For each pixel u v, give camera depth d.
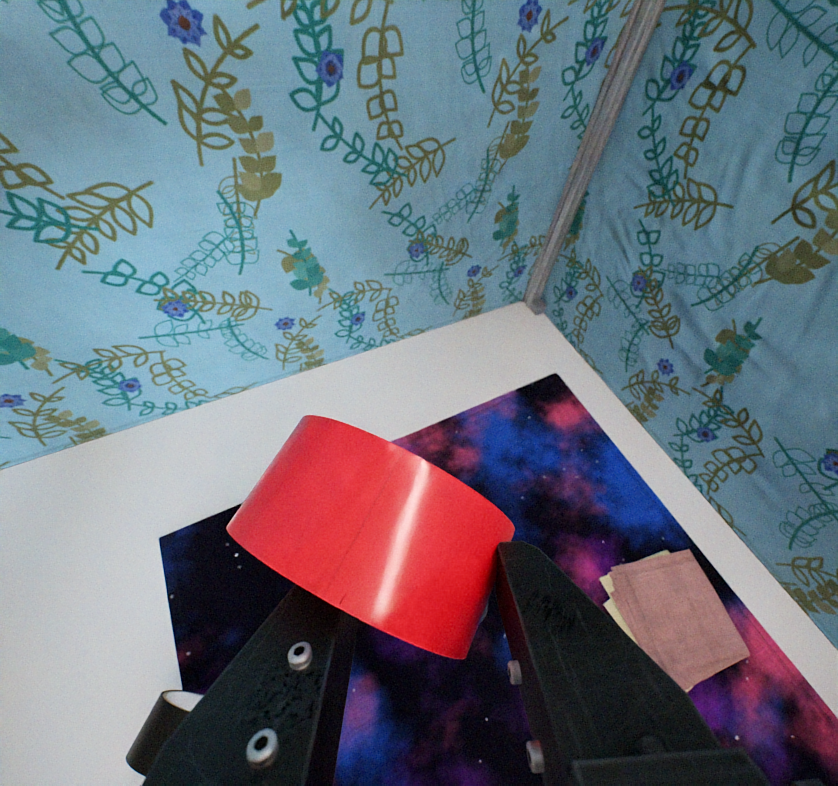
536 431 0.512
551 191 0.483
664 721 0.085
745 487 0.433
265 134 0.294
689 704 0.089
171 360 0.413
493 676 0.361
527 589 0.122
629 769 0.072
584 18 0.338
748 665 0.388
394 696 0.346
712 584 0.427
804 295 0.327
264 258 0.372
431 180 0.391
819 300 0.320
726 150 0.340
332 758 0.098
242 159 0.299
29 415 0.384
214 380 0.464
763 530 0.432
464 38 0.306
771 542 0.429
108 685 0.332
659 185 0.402
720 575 0.434
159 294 0.351
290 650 0.102
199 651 0.350
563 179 0.477
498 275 0.565
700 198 0.372
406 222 0.417
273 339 0.457
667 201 0.400
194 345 0.412
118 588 0.370
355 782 0.313
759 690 0.377
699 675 0.371
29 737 0.310
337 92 0.294
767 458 0.401
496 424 0.511
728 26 0.310
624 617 0.394
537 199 0.482
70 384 0.379
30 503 0.403
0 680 0.326
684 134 0.365
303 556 0.115
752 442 0.409
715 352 0.411
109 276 0.320
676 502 0.478
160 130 0.263
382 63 0.293
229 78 0.259
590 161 0.448
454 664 0.364
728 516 0.465
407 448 0.478
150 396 0.437
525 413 0.525
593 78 0.388
